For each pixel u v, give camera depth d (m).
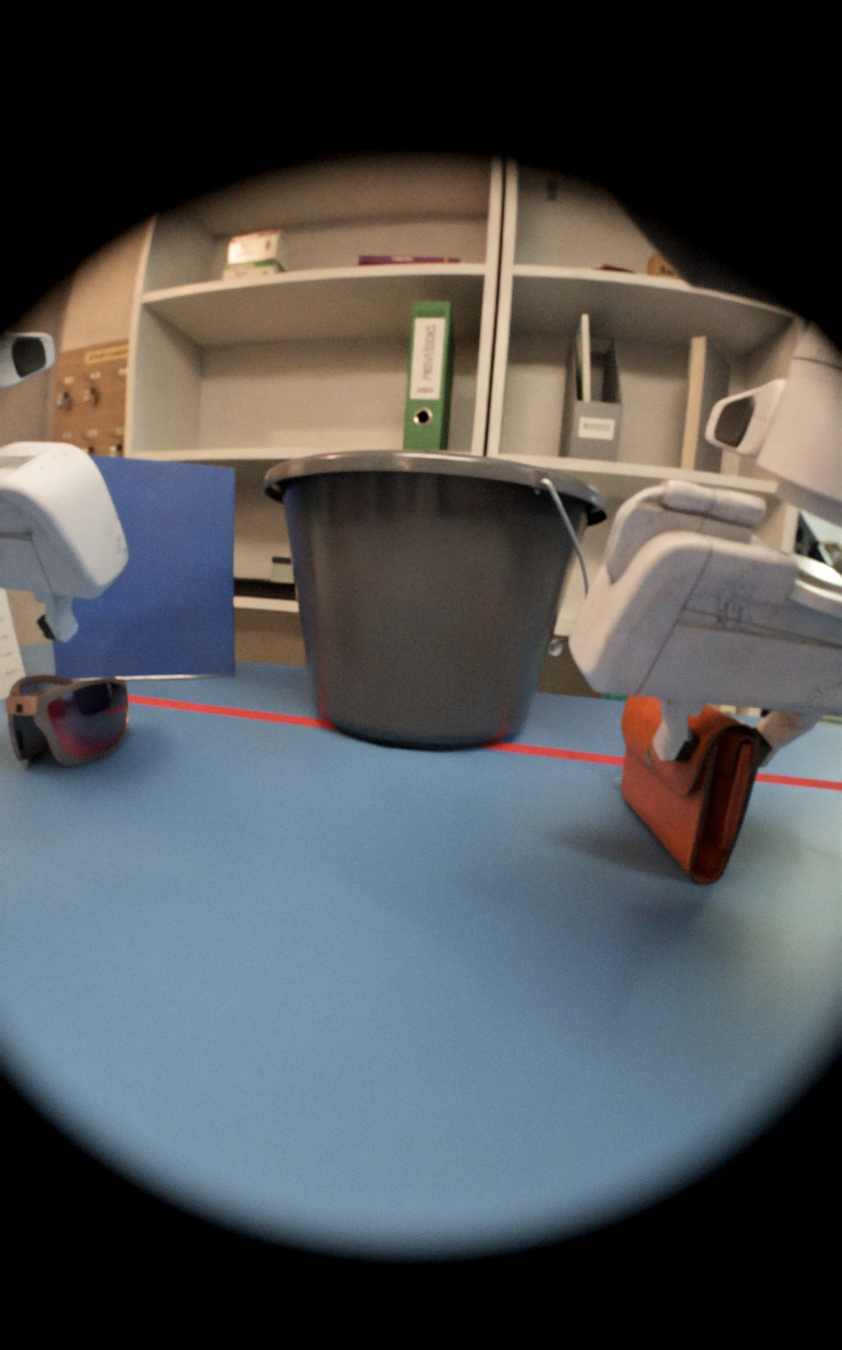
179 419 1.142
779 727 0.250
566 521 0.354
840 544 4.659
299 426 1.190
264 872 0.250
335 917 0.221
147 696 0.562
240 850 0.268
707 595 0.188
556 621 0.468
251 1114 0.128
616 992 0.185
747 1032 0.163
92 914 0.203
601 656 0.203
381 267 0.839
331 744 0.449
